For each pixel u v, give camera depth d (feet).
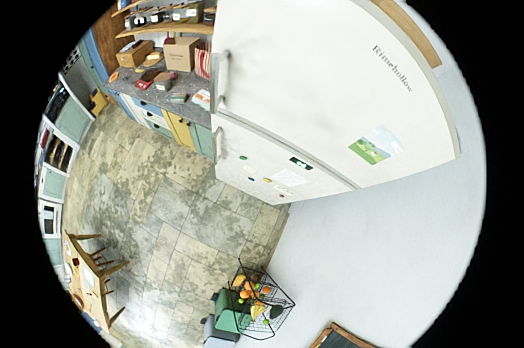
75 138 2.863
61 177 2.098
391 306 0.745
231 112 1.557
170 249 4.402
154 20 1.278
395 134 0.822
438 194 0.870
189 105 2.720
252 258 5.110
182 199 4.966
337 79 0.743
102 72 1.913
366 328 0.787
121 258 3.532
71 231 2.310
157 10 0.996
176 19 1.401
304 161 1.907
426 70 0.233
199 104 2.641
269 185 3.484
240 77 1.054
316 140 1.433
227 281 4.646
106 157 4.199
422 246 0.863
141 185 4.597
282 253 4.545
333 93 0.863
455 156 0.385
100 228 3.447
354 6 0.219
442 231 0.614
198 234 4.839
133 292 3.205
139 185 4.564
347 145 1.271
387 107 0.688
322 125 1.209
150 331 2.556
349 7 0.243
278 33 0.594
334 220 3.104
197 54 2.235
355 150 1.267
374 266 1.505
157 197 4.705
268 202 5.444
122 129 4.681
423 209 1.090
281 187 3.259
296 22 0.481
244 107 1.409
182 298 3.939
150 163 4.870
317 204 4.145
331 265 2.413
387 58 0.396
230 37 0.695
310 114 1.159
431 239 0.758
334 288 1.954
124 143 4.629
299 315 2.142
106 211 3.776
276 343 1.849
